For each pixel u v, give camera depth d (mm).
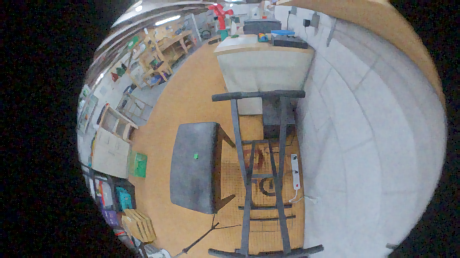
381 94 176
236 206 777
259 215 736
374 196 165
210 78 1585
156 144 1042
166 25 1182
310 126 761
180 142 550
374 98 209
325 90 511
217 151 609
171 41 1517
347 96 347
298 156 990
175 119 1218
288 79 754
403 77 75
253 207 727
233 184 877
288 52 535
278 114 799
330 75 434
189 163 493
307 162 817
